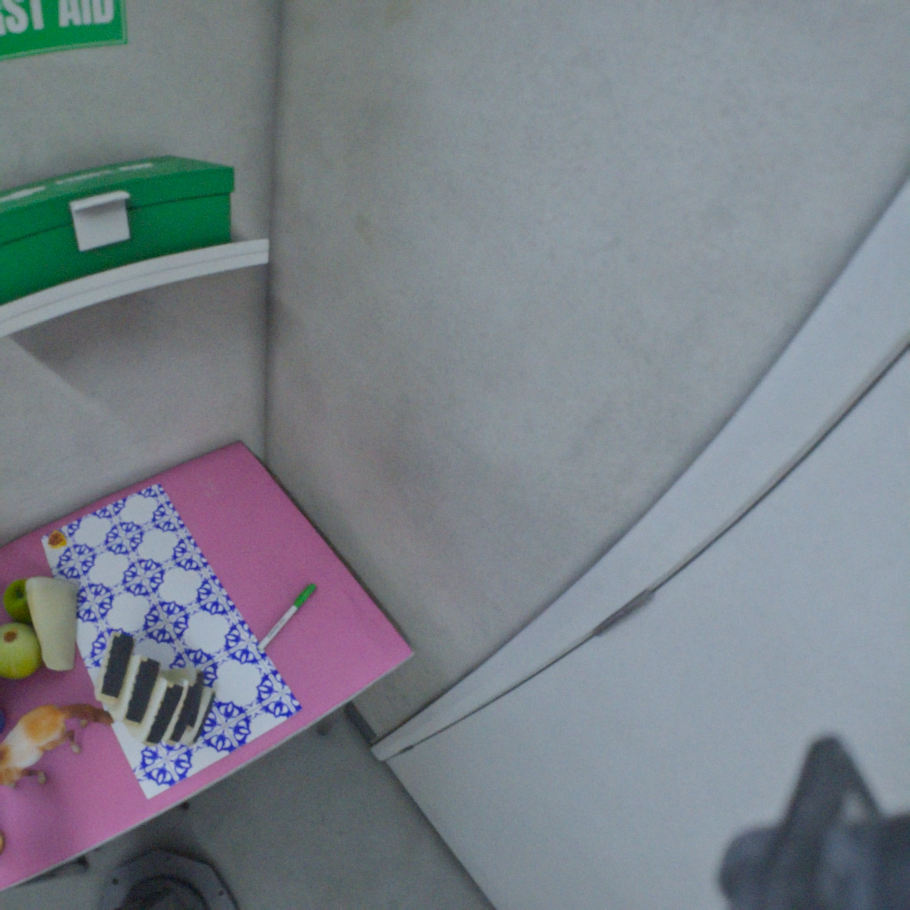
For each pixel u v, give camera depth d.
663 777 0.384
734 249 0.158
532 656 0.506
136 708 0.476
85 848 0.480
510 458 0.426
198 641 0.656
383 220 0.395
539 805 0.636
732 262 0.164
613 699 0.425
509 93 0.208
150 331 0.600
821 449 0.165
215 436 0.860
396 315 0.460
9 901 0.912
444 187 0.314
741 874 0.063
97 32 0.233
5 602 0.596
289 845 1.110
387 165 0.345
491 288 0.341
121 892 0.953
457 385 0.440
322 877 1.064
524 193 0.259
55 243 0.287
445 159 0.293
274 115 0.411
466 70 0.217
